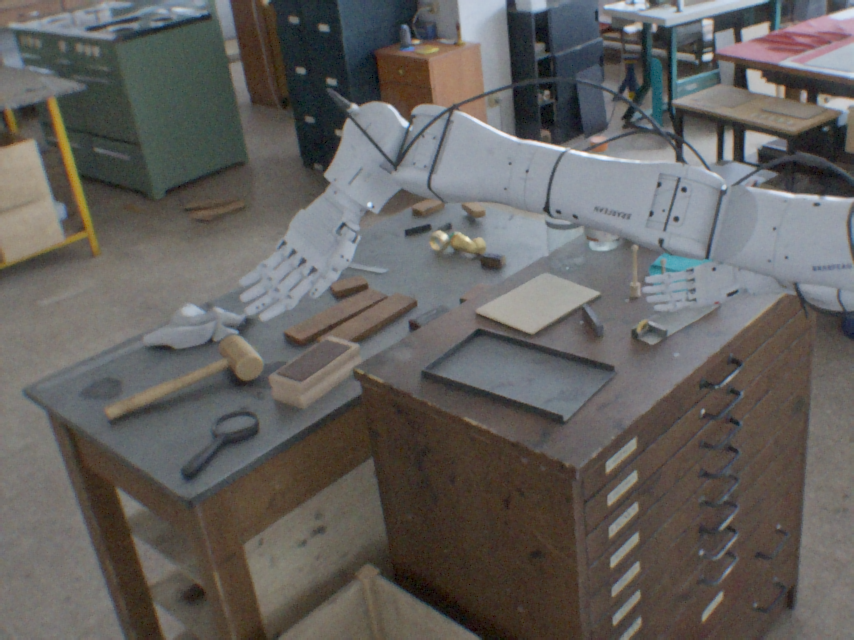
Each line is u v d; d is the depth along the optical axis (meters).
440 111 1.133
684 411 1.734
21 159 4.295
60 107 5.601
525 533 1.629
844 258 0.978
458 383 1.672
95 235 5.035
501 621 1.787
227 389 1.910
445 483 1.730
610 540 1.633
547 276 2.023
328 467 1.875
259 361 1.927
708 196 1.050
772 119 3.549
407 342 1.829
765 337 1.936
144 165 5.329
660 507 1.750
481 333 1.835
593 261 2.089
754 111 3.653
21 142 4.410
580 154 1.105
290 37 5.381
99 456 1.924
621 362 1.717
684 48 6.840
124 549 2.138
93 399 1.909
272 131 6.457
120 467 1.868
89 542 2.892
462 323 1.881
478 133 1.123
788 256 1.009
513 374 1.699
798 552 2.407
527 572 1.670
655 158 5.519
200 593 2.208
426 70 4.926
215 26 5.501
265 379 1.935
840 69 3.641
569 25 5.629
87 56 5.223
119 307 4.273
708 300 1.712
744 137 4.128
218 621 1.800
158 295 4.355
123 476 1.877
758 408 1.994
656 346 1.758
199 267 4.595
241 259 4.646
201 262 4.645
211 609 1.799
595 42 5.830
